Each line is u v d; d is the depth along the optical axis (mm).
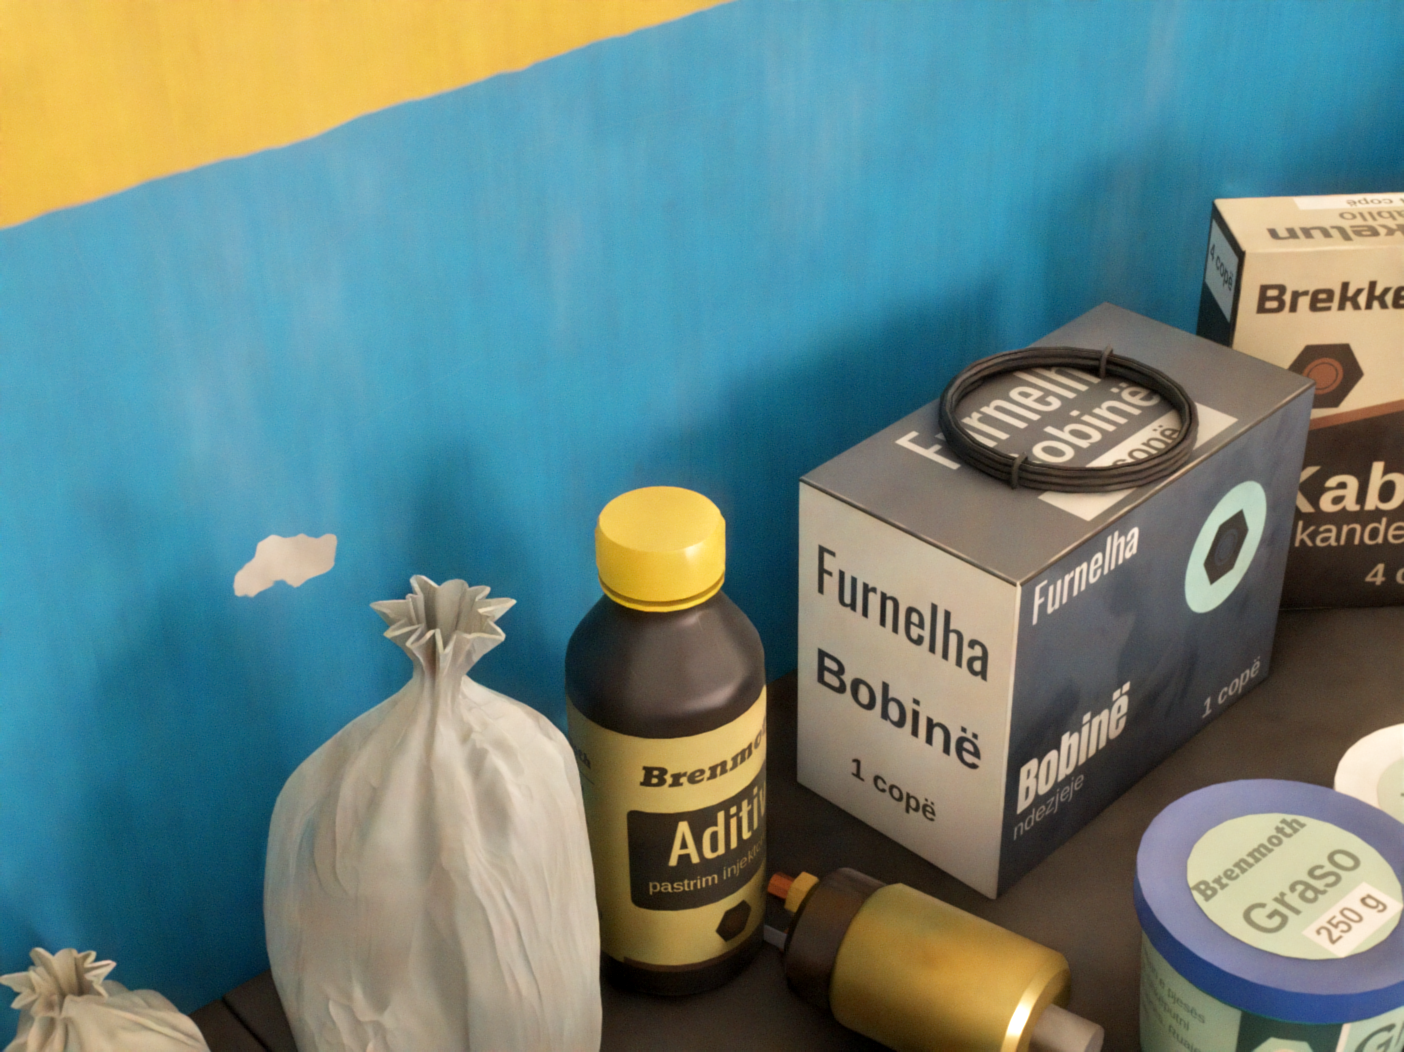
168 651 593
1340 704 775
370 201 576
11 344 520
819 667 705
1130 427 694
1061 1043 599
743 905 645
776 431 737
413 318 604
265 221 555
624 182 638
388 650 652
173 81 520
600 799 618
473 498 650
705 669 594
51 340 527
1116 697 698
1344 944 574
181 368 557
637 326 668
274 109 543
